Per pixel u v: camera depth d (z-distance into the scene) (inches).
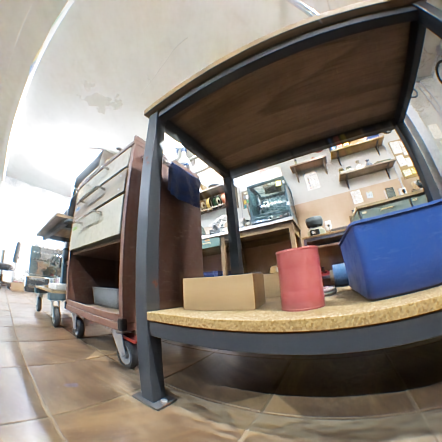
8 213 128.87
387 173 67.58
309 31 11.92
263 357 21.57
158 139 20.69
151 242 16.88
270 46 14.13
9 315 32.08
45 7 30.65
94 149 123.22
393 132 67.32
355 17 9.29
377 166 66.79
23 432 4.82
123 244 21.87
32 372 12.47
